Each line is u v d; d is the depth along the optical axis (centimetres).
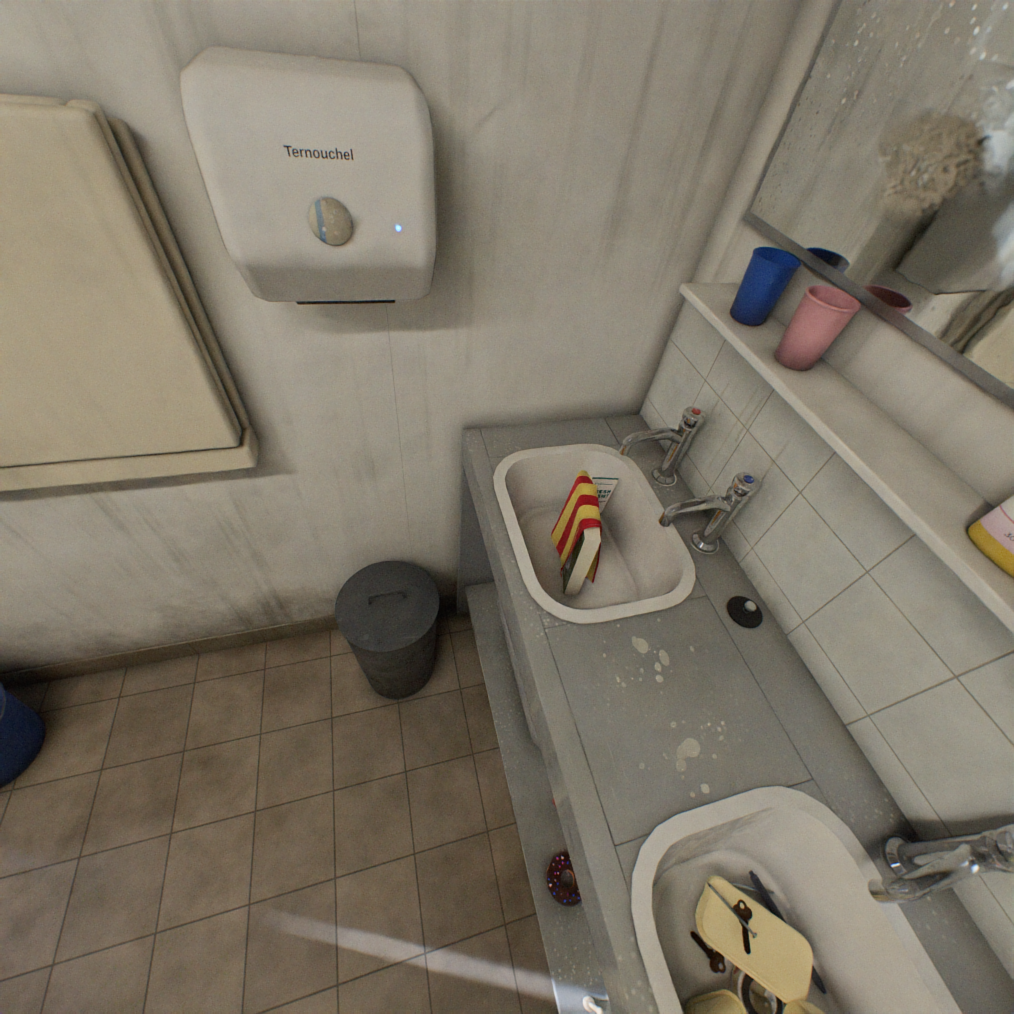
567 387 105.1
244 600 134.8
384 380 91.8
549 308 89.1
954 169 48.8
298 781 130.5
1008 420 48.5
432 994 107.1
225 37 53.0
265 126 48.2
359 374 89.4
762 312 69.3
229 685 144.5
